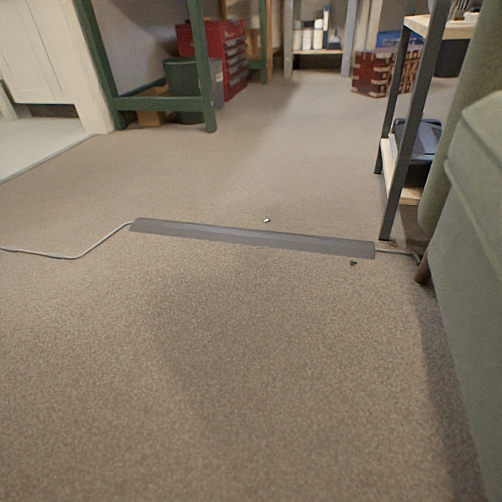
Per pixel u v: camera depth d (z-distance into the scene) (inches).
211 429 19.03
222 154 54.15
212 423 19.30
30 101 75.60
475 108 14.48
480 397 12.58
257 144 57.14
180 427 19.21
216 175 47.55
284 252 32.11
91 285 29.66
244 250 32.71
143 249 33.73
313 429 18.75
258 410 19.78
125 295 28.39
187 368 22.33
